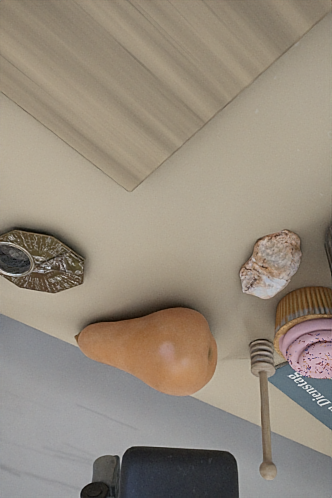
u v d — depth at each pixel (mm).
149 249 343
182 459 94
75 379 462
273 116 266
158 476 92
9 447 391
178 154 288
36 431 411
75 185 311
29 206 327
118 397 476
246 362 425
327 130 268
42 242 336
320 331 322
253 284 335
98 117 260
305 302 340
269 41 225
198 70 237
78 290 381
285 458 549
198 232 328
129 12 222
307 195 299
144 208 318
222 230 325
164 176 300
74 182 310
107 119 261
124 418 466
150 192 309
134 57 236
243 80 239
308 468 559
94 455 426
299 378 426
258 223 318
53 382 447
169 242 337
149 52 234
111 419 457
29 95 256
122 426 459
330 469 578
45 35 233
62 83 249
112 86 248
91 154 277
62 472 402
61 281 362
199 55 232
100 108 257
